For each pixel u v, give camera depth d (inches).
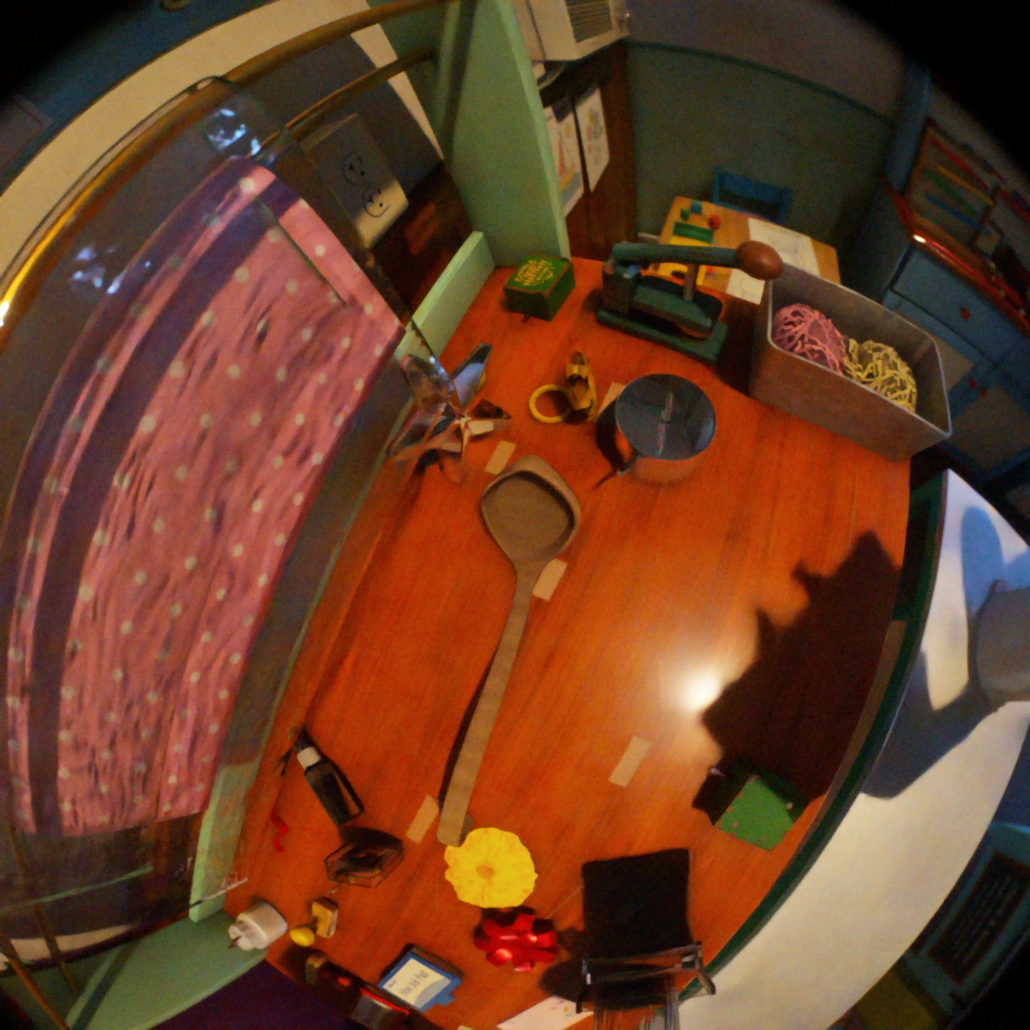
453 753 13.03
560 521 12.18
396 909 12.22
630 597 12.57
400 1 2.44
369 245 11.27
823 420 11.19
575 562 13.24
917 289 18.40
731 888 9.44
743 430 12.47
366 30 5.80
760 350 10.61
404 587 14.64
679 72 18.74
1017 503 25.26
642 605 12.42
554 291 14.09
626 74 21.94
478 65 6.13
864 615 10.13
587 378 12.60
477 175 11.38
